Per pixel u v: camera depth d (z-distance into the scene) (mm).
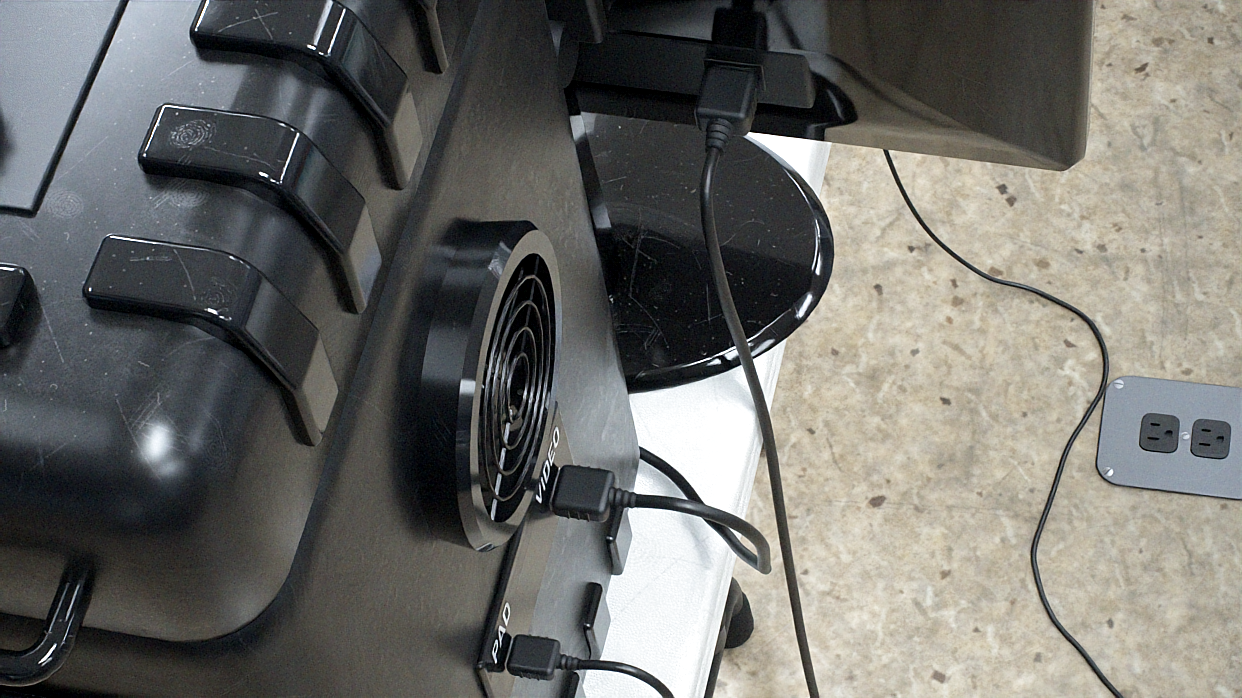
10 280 669
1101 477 1894
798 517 1906
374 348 768
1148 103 2083
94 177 697
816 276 1260
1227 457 1887
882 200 2060
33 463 655
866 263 2027
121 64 719
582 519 992
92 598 693
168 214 686
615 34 1132
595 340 1046
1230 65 2096
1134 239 2010
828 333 1994
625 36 1131
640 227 1275
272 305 678
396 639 823
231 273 669
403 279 786
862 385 1964
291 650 733
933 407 1945
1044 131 1151
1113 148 2062
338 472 748
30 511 661
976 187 2056
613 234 1245
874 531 1891
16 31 729
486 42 839
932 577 1864
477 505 832
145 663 725
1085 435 1916
